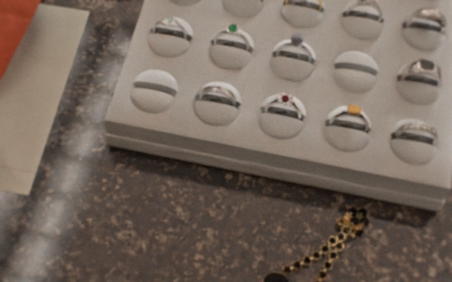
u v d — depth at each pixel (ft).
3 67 1.363
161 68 1.327
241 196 1.305
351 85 1.310
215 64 1.335
